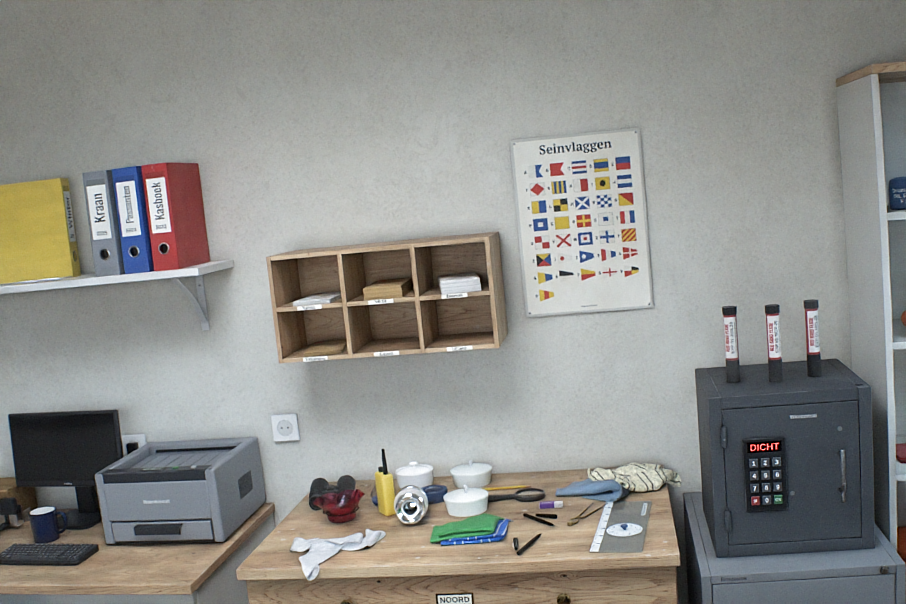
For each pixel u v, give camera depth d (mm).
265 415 3026
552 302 2831
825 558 2259
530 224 2809
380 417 2969
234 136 2918
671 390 2820
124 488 2727
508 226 2828
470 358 2900
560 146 2765
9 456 3194
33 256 2888
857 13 2596
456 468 2867
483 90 2785
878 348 2420
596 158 2754
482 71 2778
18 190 2862
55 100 2993
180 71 2917
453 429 2938
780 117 2668
